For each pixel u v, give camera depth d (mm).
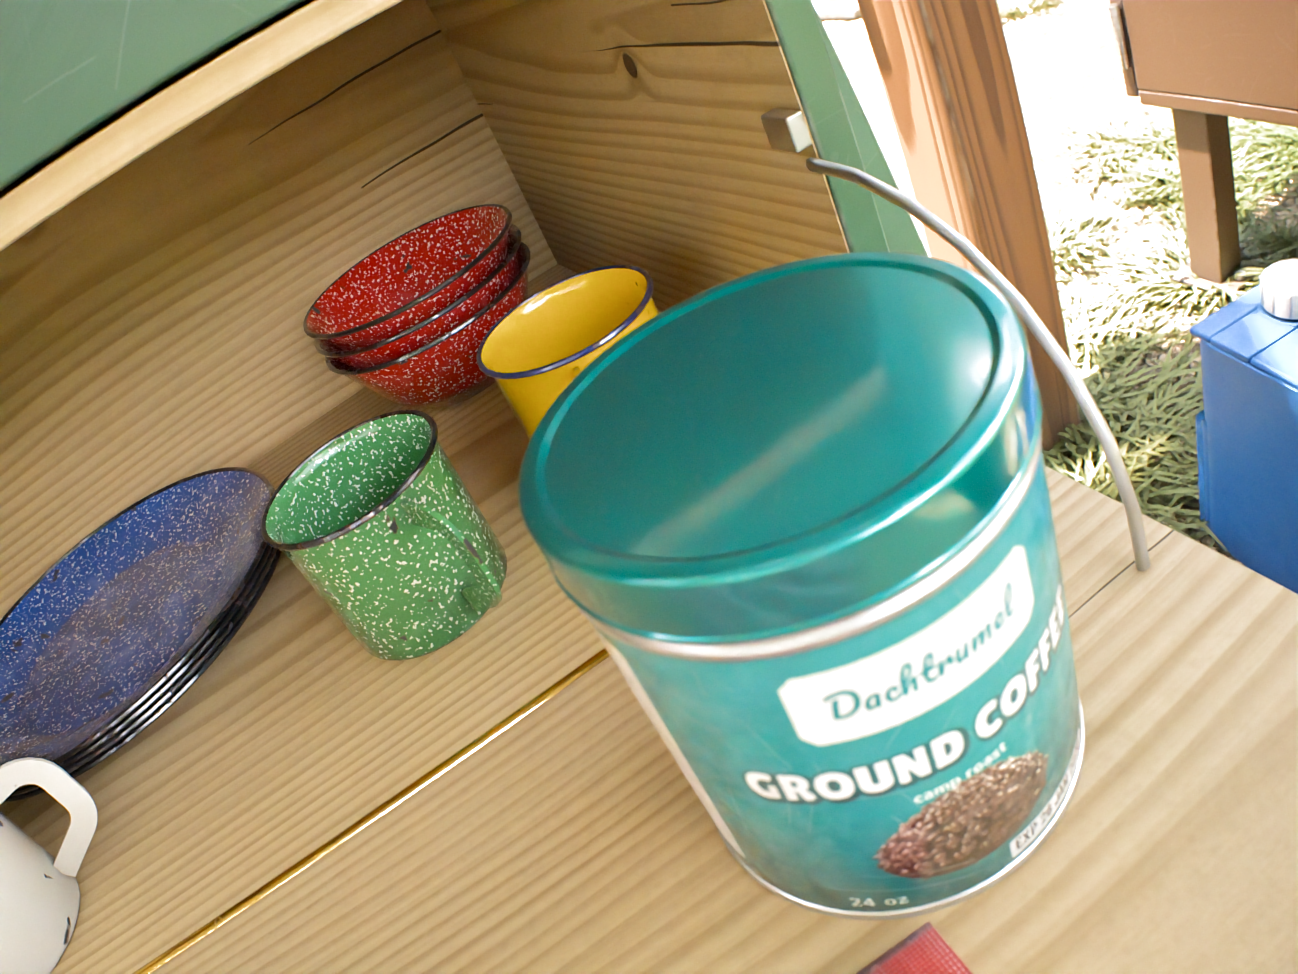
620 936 290
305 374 699
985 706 212
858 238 368
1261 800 234
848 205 360
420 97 655
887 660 195
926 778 219
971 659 203
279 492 446
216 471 630
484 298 572
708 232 473
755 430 213
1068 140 1586
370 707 428
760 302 257
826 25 2864
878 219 368
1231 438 761
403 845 356
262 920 353
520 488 234
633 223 555
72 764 444
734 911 281
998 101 832
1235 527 815
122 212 598
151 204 605
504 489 523
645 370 255
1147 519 325
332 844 369
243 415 690
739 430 215
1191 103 998
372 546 399
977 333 206
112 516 674
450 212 698
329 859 365
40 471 638
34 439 628
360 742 412
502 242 581
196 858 396
